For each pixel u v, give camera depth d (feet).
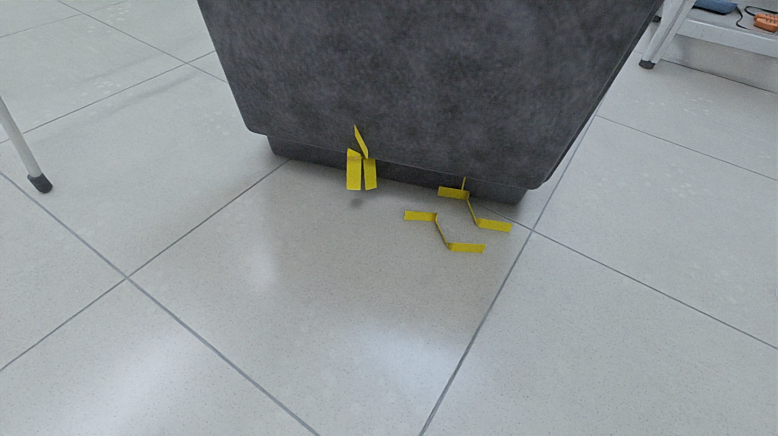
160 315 1.686
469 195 2.276
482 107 1.548
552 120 1.518
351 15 1.358
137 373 1.521
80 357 1.547
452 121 1.647
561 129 1.543
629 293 1.919
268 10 1.421
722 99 3.295
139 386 1.489
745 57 3.905
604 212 2.289
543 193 2.365
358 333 1.689
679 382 1.635
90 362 1.537
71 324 1.634
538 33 1.252
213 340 1.628
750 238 2.223
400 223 2.129
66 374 1.501
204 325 1.669
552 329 1.761
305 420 1.448
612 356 1.693
